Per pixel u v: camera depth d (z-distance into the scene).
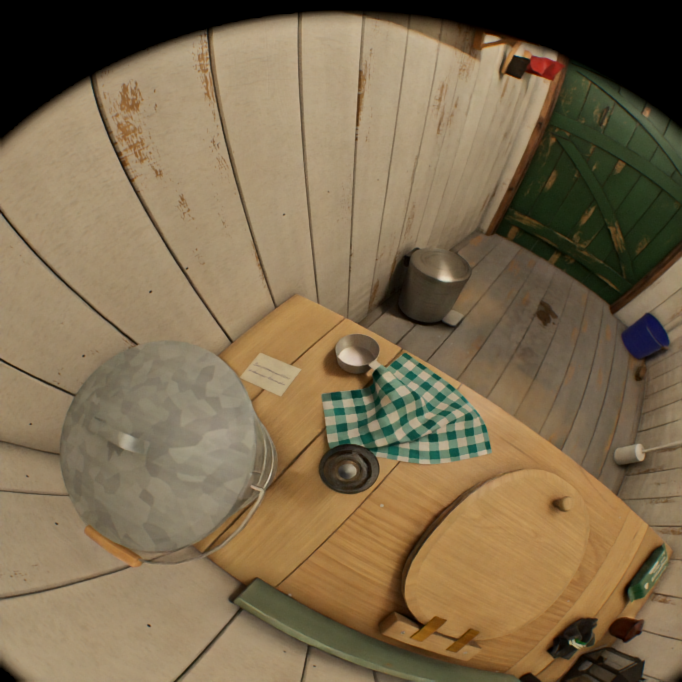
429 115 0.316
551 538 0.393
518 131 0.592
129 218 0.200
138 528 0.197
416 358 0.565
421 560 0.389
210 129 0.155
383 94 0.208
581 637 0.280
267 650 0.237
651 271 0.828
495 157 0.725
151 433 0.220
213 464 0.223
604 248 0.986
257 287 0.505
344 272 0.723
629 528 0.421
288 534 0.439
